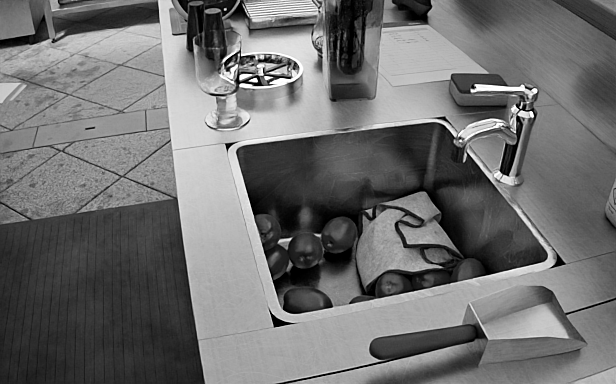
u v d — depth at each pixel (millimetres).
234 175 804
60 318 1716
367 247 926
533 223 727
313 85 1021
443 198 968
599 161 846
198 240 697
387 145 934
